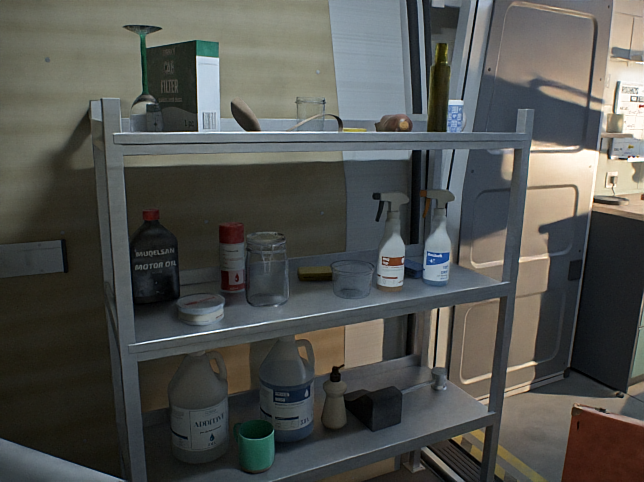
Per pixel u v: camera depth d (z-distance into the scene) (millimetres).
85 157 1406
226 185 1608
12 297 1414
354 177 1797
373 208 1867
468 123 1989
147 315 1213
